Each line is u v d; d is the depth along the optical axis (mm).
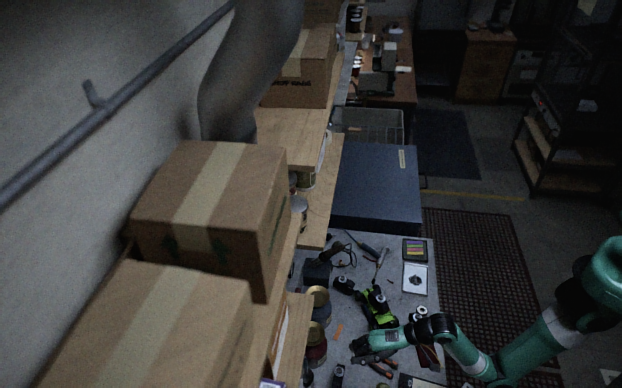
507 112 4567
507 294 2655
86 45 482
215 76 609
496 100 4635
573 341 1018
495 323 2496
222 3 881
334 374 1324
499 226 3155
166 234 501
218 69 600
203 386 369
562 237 3033
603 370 2237
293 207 981
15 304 415
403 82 3342
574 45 2851
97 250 537
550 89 3183
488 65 4375
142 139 619
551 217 3207
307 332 815
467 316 2543
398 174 2232
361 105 3191
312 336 1359
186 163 582
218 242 492
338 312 1593
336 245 1592
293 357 774
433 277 1707
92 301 492
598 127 2892
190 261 531
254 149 603
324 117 992
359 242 1855
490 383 1219
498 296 2646
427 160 3898
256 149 603
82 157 492
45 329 459
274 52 564
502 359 1197
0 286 395
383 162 2329
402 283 1673
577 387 2172
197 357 388
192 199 516
